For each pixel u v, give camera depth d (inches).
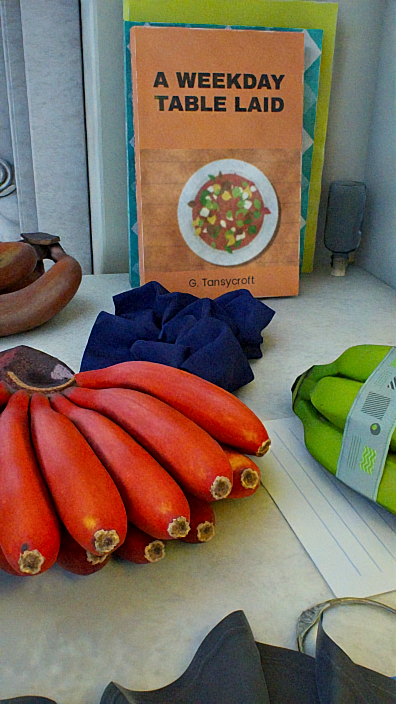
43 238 22.28
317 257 28.40
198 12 21.70
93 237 29.61
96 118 23.74
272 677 8.82
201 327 16.67
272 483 13.21
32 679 8.87
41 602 10.19
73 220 30.30
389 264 25.75
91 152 26.45
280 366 18.54
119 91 23.45
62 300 20.65
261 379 17.74
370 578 10.76
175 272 22.60
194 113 21.24
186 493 11.38
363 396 12.18
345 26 24.31
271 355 19.24
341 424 12.83
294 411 15.09
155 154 21.31
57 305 20.53
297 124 22.16
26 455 10.48
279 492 12.93
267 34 21.07
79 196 29.88
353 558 11.20
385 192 25.57
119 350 19.04
